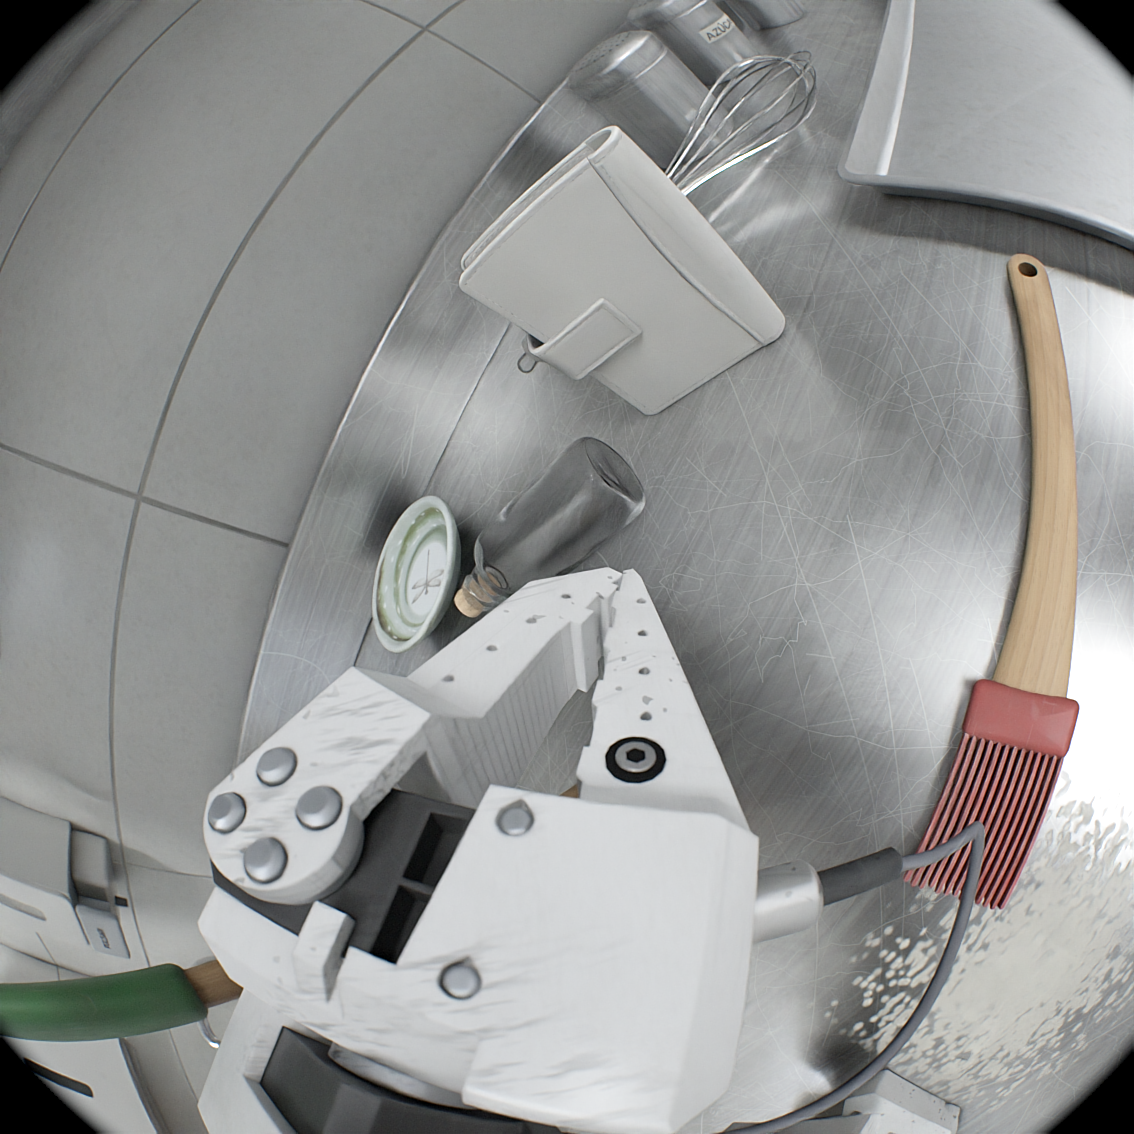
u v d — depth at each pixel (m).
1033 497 0.098
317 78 0.188
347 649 0.371
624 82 0.198
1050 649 0.086
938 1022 0.069
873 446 0.147
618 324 0.172
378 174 0.256
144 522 0.257
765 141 0.212
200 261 0.215
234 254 0.227
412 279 0.299
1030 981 0.054
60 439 0.194
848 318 0.162
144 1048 0.212
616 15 0.258
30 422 0.172
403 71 0.218
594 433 0.247
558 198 0.126
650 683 0.079
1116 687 0.072
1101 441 0.085
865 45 0.161
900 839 0.109
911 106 0.138
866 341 0.155
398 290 0.305
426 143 0.261
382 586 0.329
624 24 0.254
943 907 0.090
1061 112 0.062
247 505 0.302
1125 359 0.075
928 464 0.132
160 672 0.294
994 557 0.111
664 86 0.200
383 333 0.300
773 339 0.184
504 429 0.308
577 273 0.153
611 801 0.060
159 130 0.141
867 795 0.121
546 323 0.171
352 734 0.059
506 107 0.274
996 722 0.092
